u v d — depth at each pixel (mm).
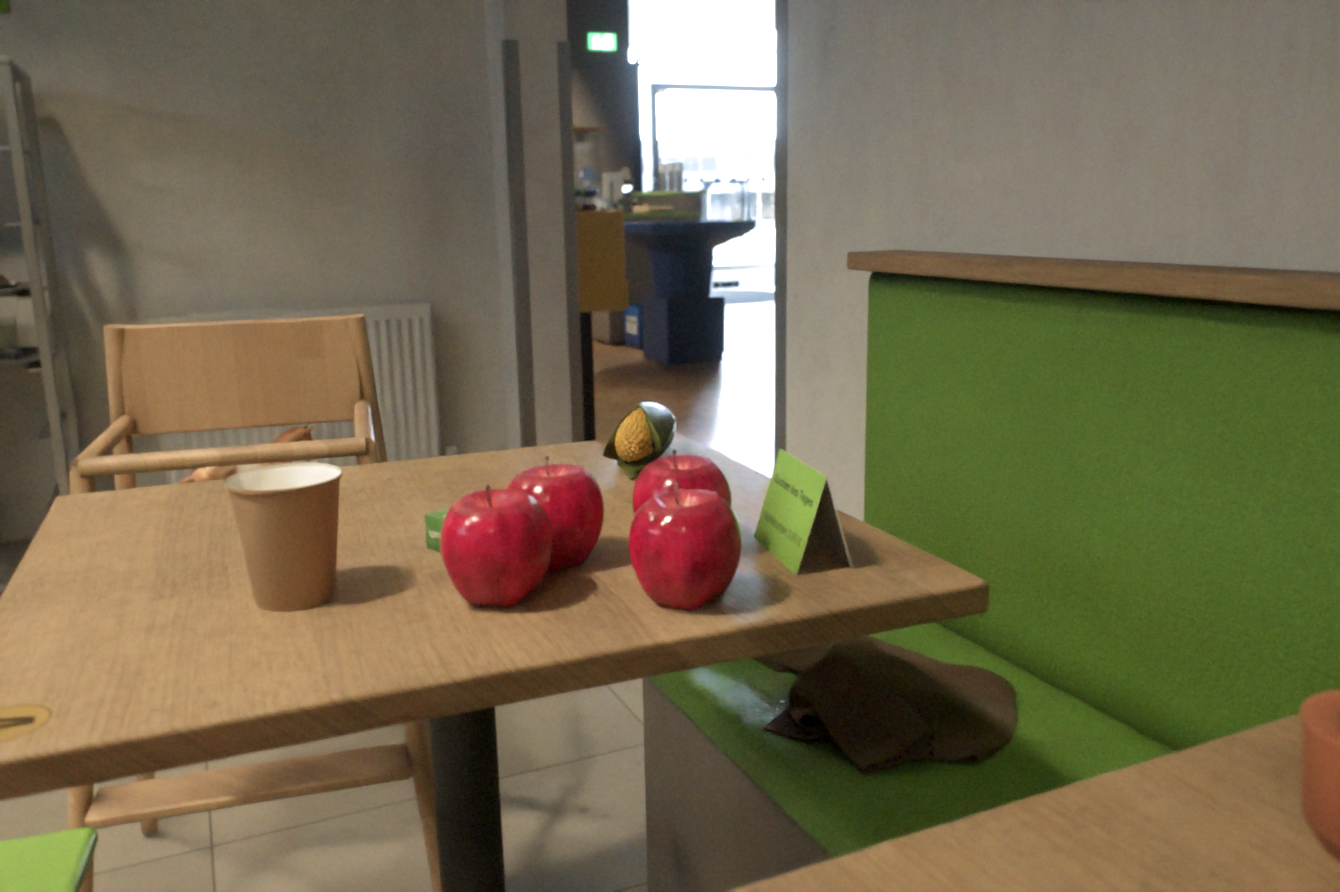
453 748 955
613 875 1674
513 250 3337
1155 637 1129
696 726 1354
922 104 1480
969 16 1378
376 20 3227
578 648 690
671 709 1424
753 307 10576
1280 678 1000
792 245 1830
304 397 1626
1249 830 479
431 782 1425
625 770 1983
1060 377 1214
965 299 1347
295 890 1652
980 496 1360
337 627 732
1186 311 1053
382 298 3382
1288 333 958
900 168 1539
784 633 735
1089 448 1185
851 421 1721
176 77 3039
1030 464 1272
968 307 1344
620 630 718
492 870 991
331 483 758
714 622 728
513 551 735
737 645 722
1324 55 965
